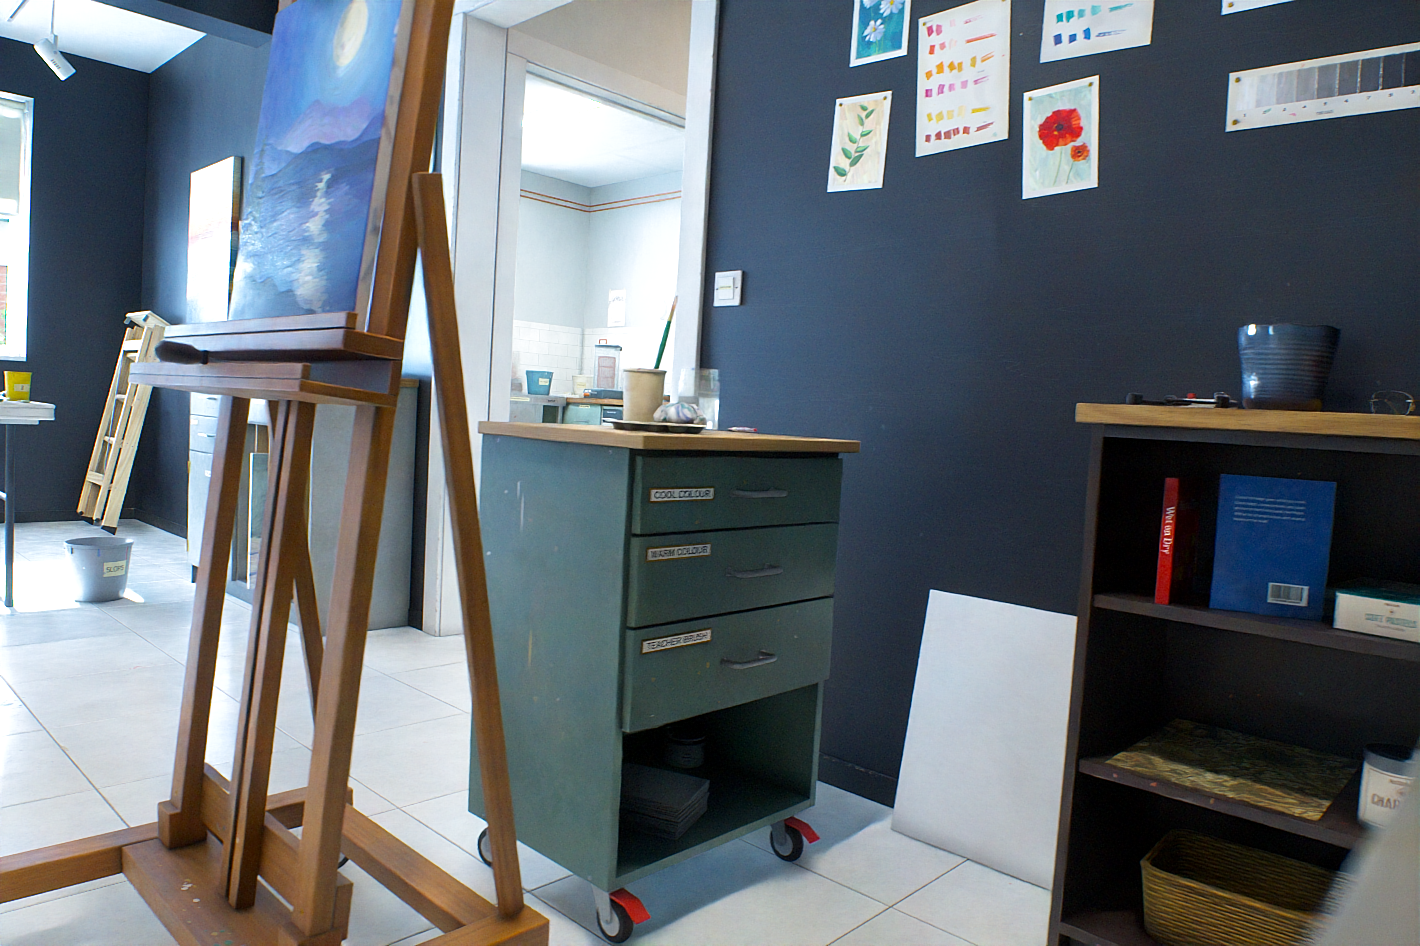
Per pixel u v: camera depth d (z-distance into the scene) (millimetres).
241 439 1415
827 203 2203
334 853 1105
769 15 2319
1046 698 1792
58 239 5375
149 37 5045
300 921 1106
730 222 2410
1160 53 1692
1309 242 1534
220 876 1276
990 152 1923
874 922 1591
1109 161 1758
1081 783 1441
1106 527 1424
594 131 6465
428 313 1122
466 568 1175
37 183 5274
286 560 1252
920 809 1923
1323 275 1521
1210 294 1640
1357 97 1481
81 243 5461
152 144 5587
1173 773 1377
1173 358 1684
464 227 3296
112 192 5554
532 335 7833
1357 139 1484
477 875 1676
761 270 2341
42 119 5262
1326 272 1518
